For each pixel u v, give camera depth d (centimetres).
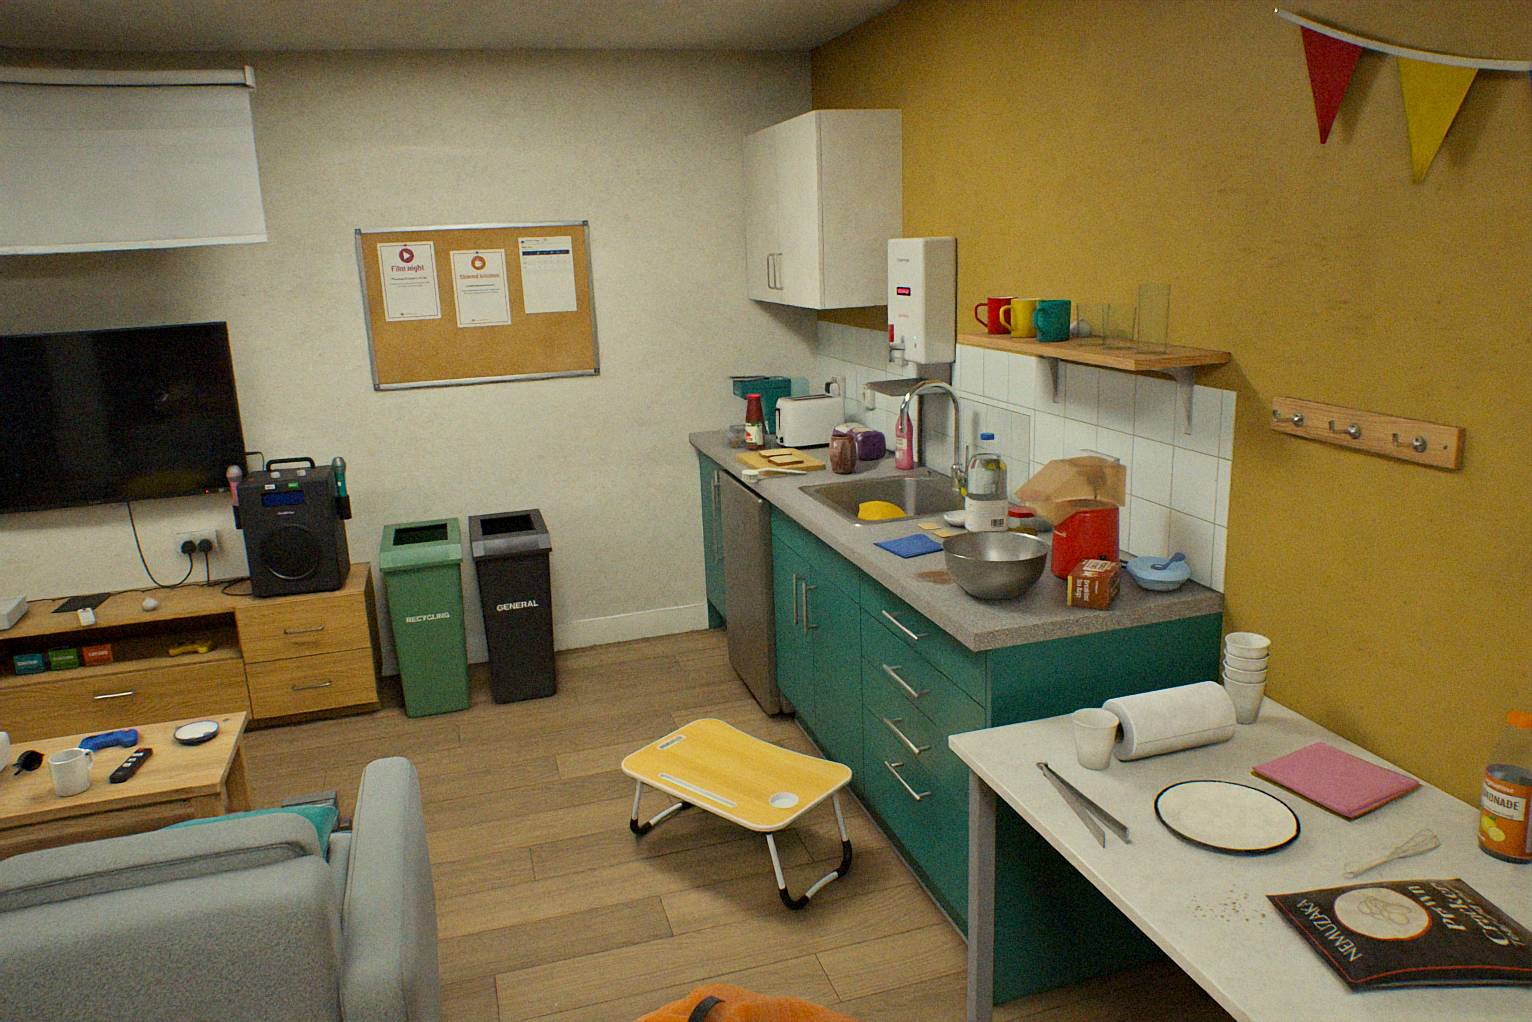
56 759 269.0
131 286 389.1
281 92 390.2
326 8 324.9
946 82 333.0
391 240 410.6
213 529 414.3
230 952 161.2
